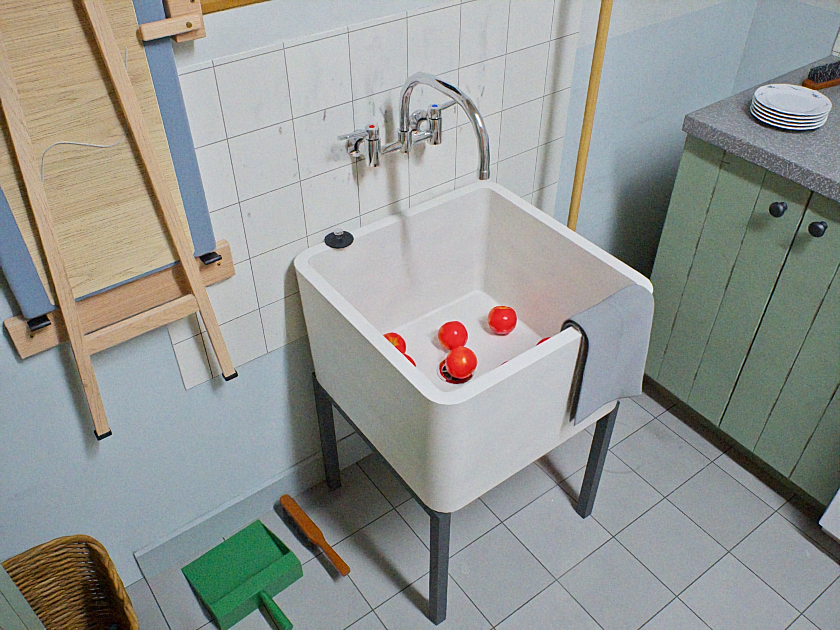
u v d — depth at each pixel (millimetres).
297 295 1594
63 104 1061
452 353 1625
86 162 1124
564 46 1680
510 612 1721
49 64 1023
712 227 1766
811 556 1830
